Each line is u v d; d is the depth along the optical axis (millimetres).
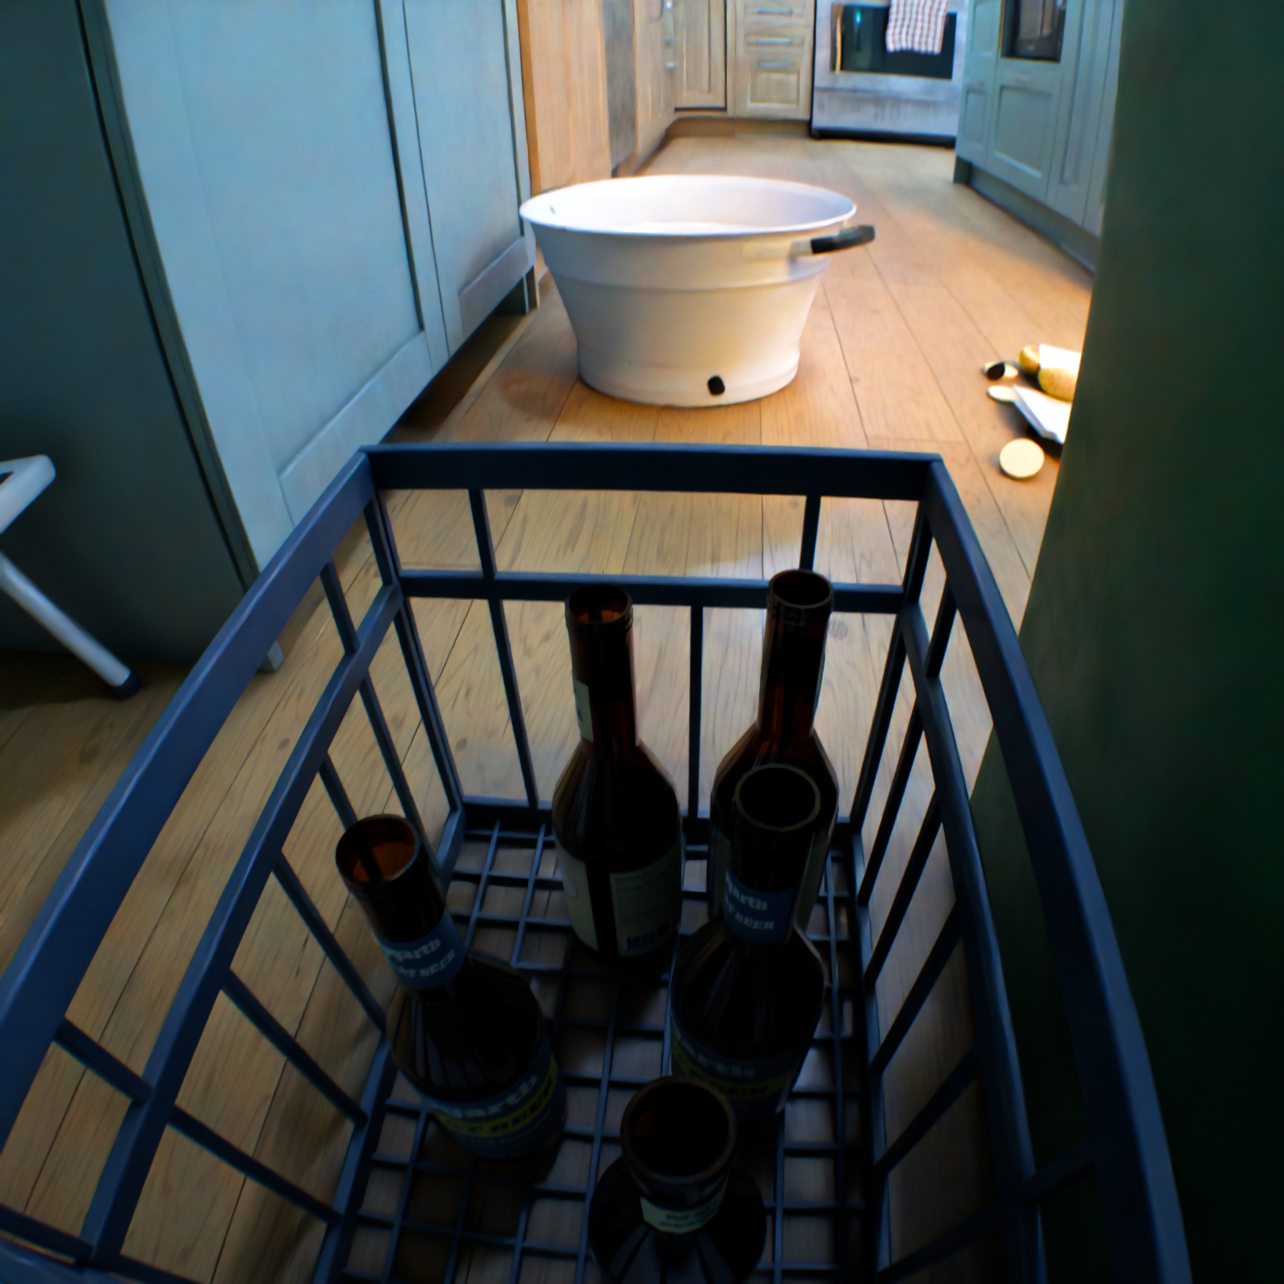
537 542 773
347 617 336
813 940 436
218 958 235
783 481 336
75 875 174
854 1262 305
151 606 607
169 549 565
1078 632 303
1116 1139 128
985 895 242
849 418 971
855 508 804
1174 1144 185
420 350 845
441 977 243
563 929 452
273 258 551
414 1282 302
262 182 518
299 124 551
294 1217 322
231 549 564
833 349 1164
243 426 532
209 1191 327
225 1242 308
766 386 1015
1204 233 189
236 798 534
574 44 1365
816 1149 345
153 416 489
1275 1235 128
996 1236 306
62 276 424
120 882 189
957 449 906
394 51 675
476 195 986
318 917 309
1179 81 185
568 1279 306
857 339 1201
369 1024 407
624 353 974
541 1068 295
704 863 489
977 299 1394
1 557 527
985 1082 205
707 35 3352
